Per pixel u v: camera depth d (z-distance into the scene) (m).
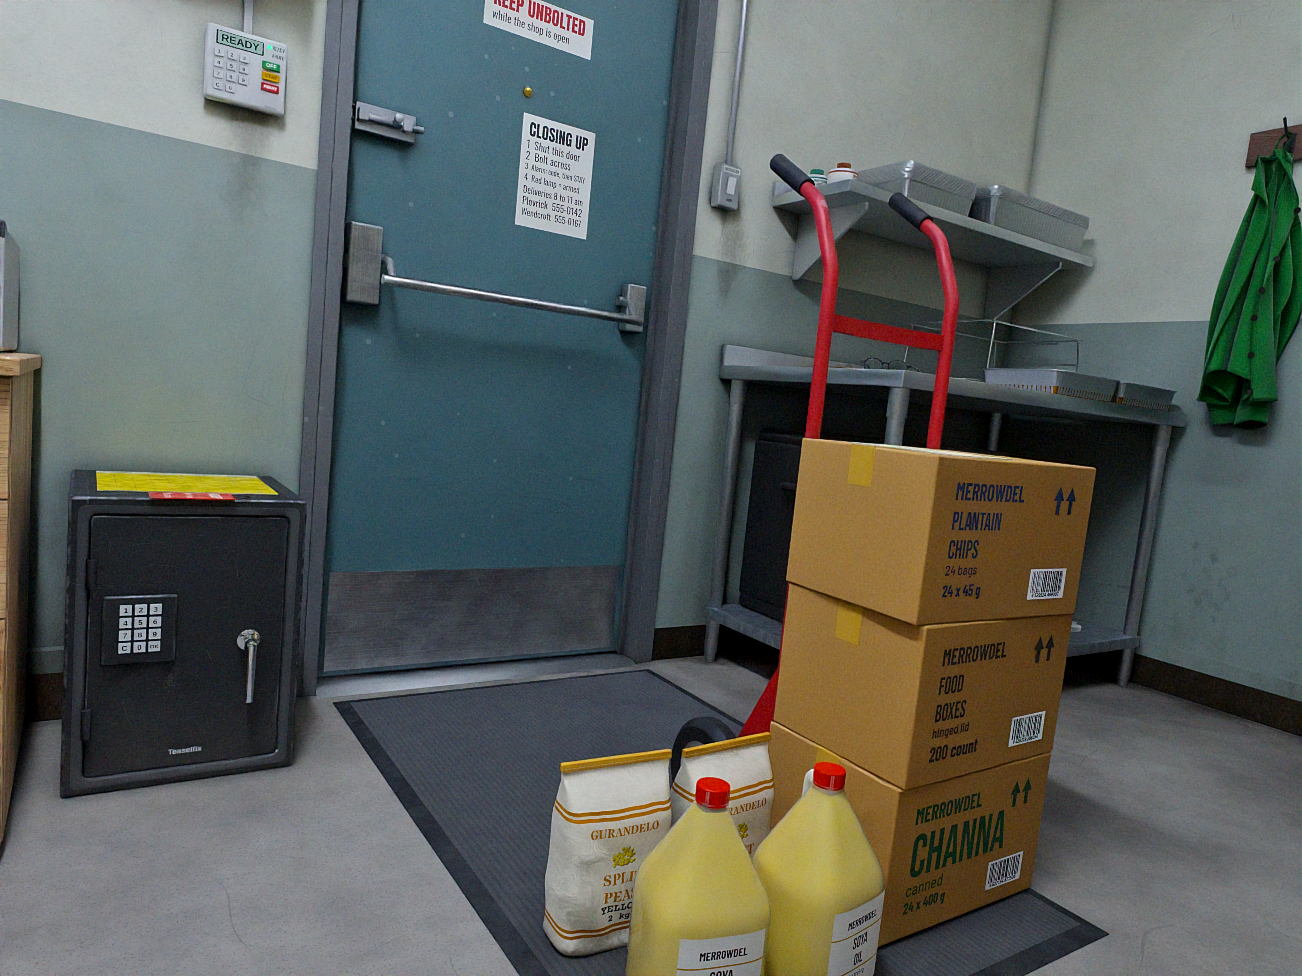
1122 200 2.941
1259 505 2.574
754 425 2.665
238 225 1.814
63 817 1.398
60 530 1.717
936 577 1.201
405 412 2.134
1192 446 2.734
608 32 2.289
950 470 1.185
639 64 2.352
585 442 2.425
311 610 1.996
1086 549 3.014
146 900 1.208
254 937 1.153
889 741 1.242
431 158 2.082
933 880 1.295
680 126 2.397
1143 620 2.846
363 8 1.952
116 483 1.569
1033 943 1.306
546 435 2.355
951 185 2.580
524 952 1.168
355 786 1.603
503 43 2.139
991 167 3.104
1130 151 2.922
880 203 2.416
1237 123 2.651
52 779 1.517
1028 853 1.434
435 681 2.191
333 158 1.887
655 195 2.437
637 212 2.413
